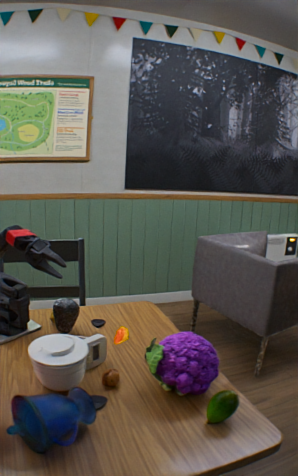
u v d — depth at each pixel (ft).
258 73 9.066
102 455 1.541
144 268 9.367
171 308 9.433
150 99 8.304
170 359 2.029
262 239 8.257
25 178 7.840
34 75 7.228
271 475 3.706
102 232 8.763
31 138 7.613
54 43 7.216
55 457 1.482
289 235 10.338
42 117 7.574
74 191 8.306
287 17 6.936
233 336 7.906
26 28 6.877
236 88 8.962
